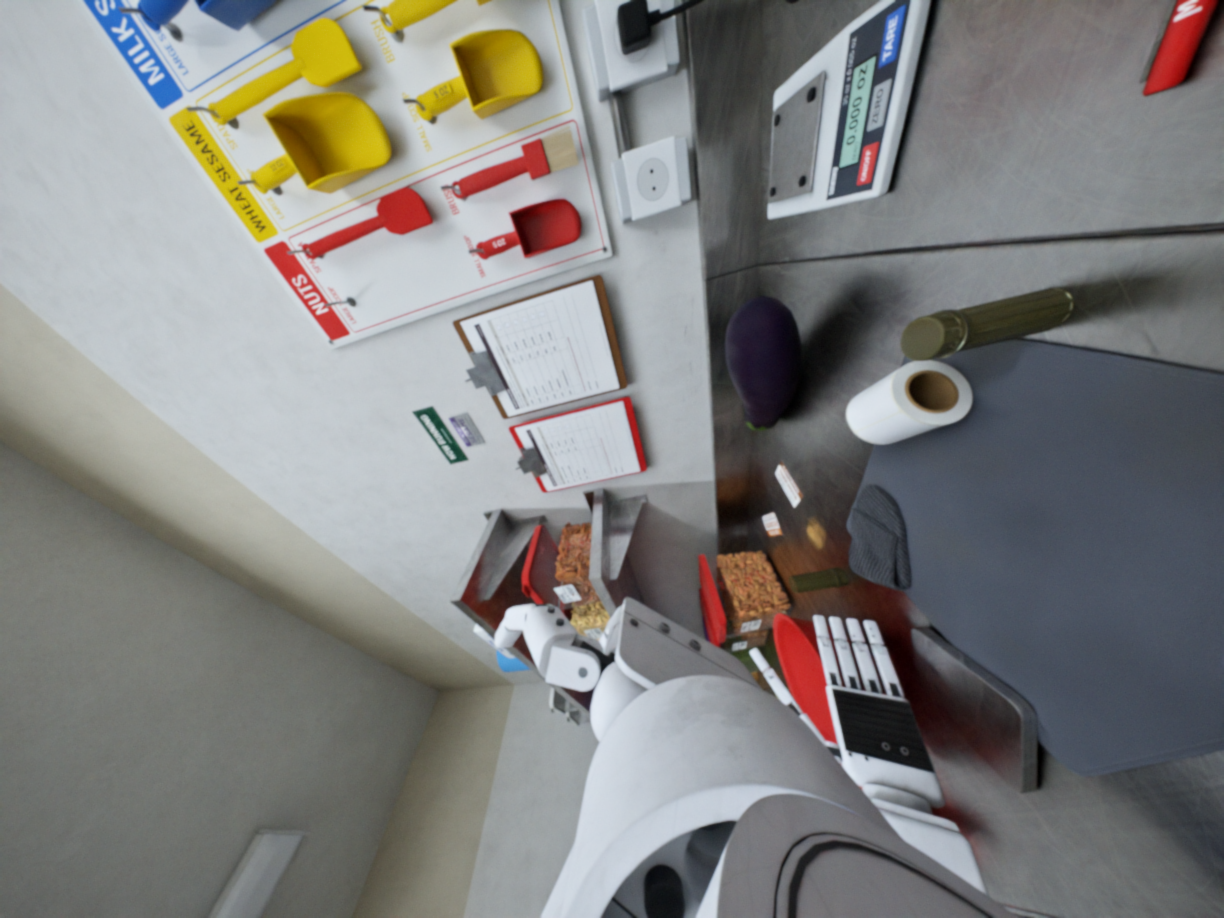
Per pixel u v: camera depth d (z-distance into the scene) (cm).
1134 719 15.4
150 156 39.4
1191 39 9.6
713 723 5.8
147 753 78.9
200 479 76.7
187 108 33.2
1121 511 14.9
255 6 29.9
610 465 73.4
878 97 21.3
